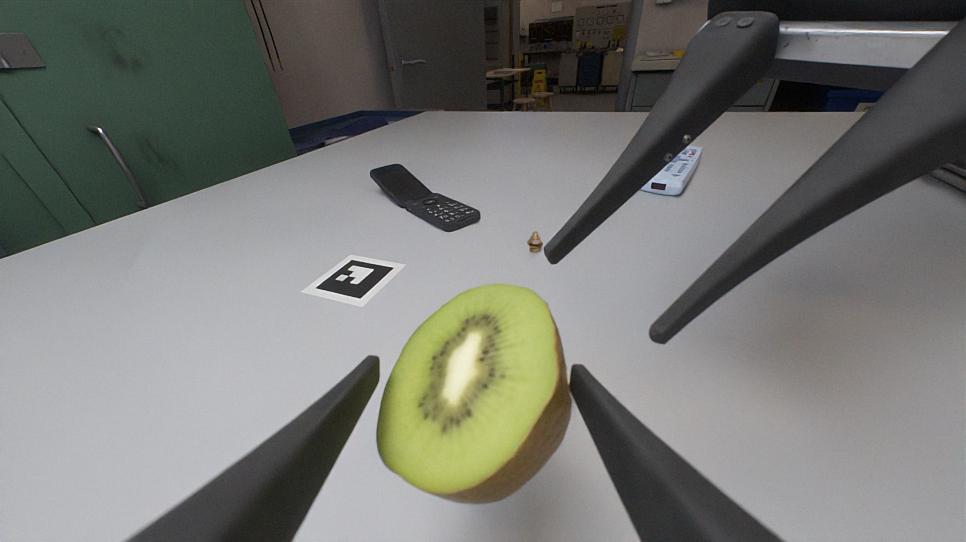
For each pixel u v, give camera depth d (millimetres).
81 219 564
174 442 197
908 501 154
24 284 353
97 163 572
